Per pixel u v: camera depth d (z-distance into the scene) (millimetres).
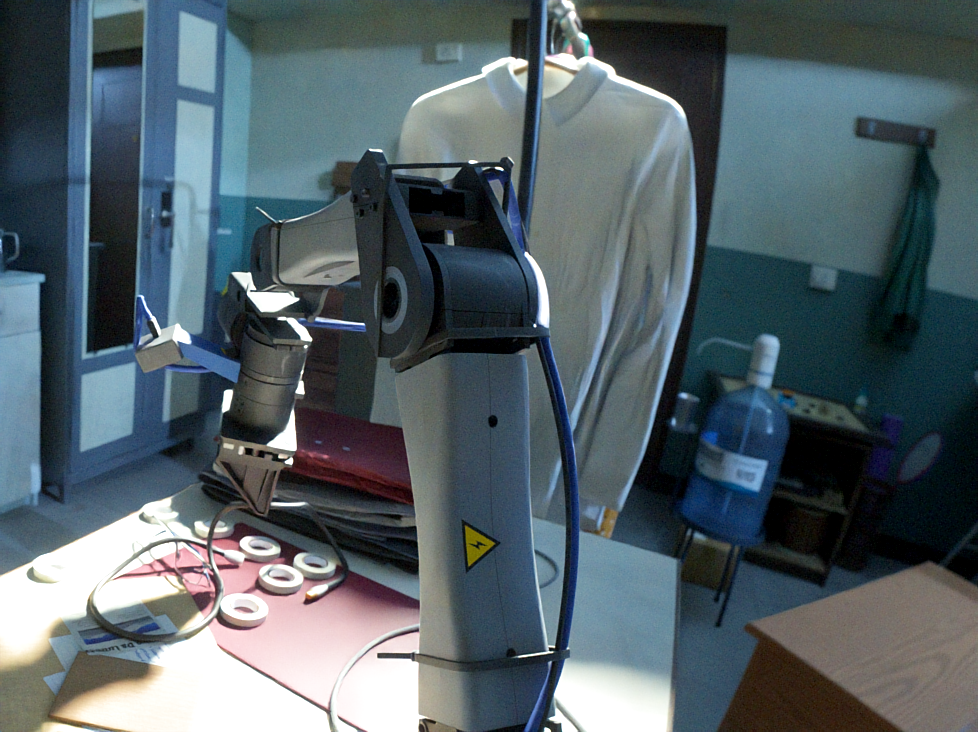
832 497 1845
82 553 805
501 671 312
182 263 2800
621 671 561
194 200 2765
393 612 679
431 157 1065
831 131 1924
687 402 1783
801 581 1934
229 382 3688
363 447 928
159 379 2868
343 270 495
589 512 1011
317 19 3427
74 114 2199
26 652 621
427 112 1053
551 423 1004
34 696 563
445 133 1048
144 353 666
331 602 700
